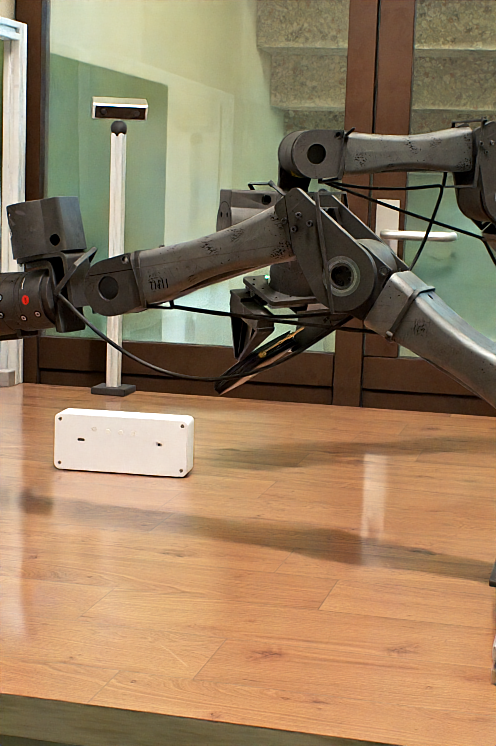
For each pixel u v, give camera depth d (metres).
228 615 1.167
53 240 1.419
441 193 1.744
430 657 1.080
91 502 1.555
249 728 0.934
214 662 1.052
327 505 1.580
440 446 1.964
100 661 1.046
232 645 1.092
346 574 1.302
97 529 1.437
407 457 1.876
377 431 2.067
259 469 1.765
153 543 1.390
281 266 1.650
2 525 1.440
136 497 1.587
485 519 1.538
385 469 1.792
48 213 1.409
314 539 1.427
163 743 0.951
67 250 1.435
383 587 1.264
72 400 2.256
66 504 1.542
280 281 1.657
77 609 1.170
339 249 1.267
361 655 1.079
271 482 1.691
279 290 1.662
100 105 2.259
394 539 1.438
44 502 1.548
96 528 1.441
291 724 0.937
